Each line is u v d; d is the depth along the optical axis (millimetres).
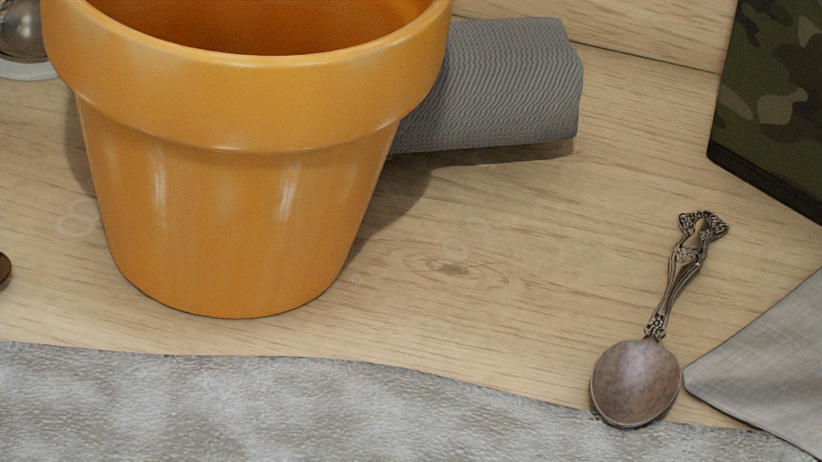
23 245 893
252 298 861
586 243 929
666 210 952
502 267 912
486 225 932
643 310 899
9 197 916
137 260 861
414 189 947
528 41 942
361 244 914
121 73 785
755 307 907
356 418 826
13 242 894
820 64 923
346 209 849
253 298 861
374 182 862
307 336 867
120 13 878
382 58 790
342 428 821
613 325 890
